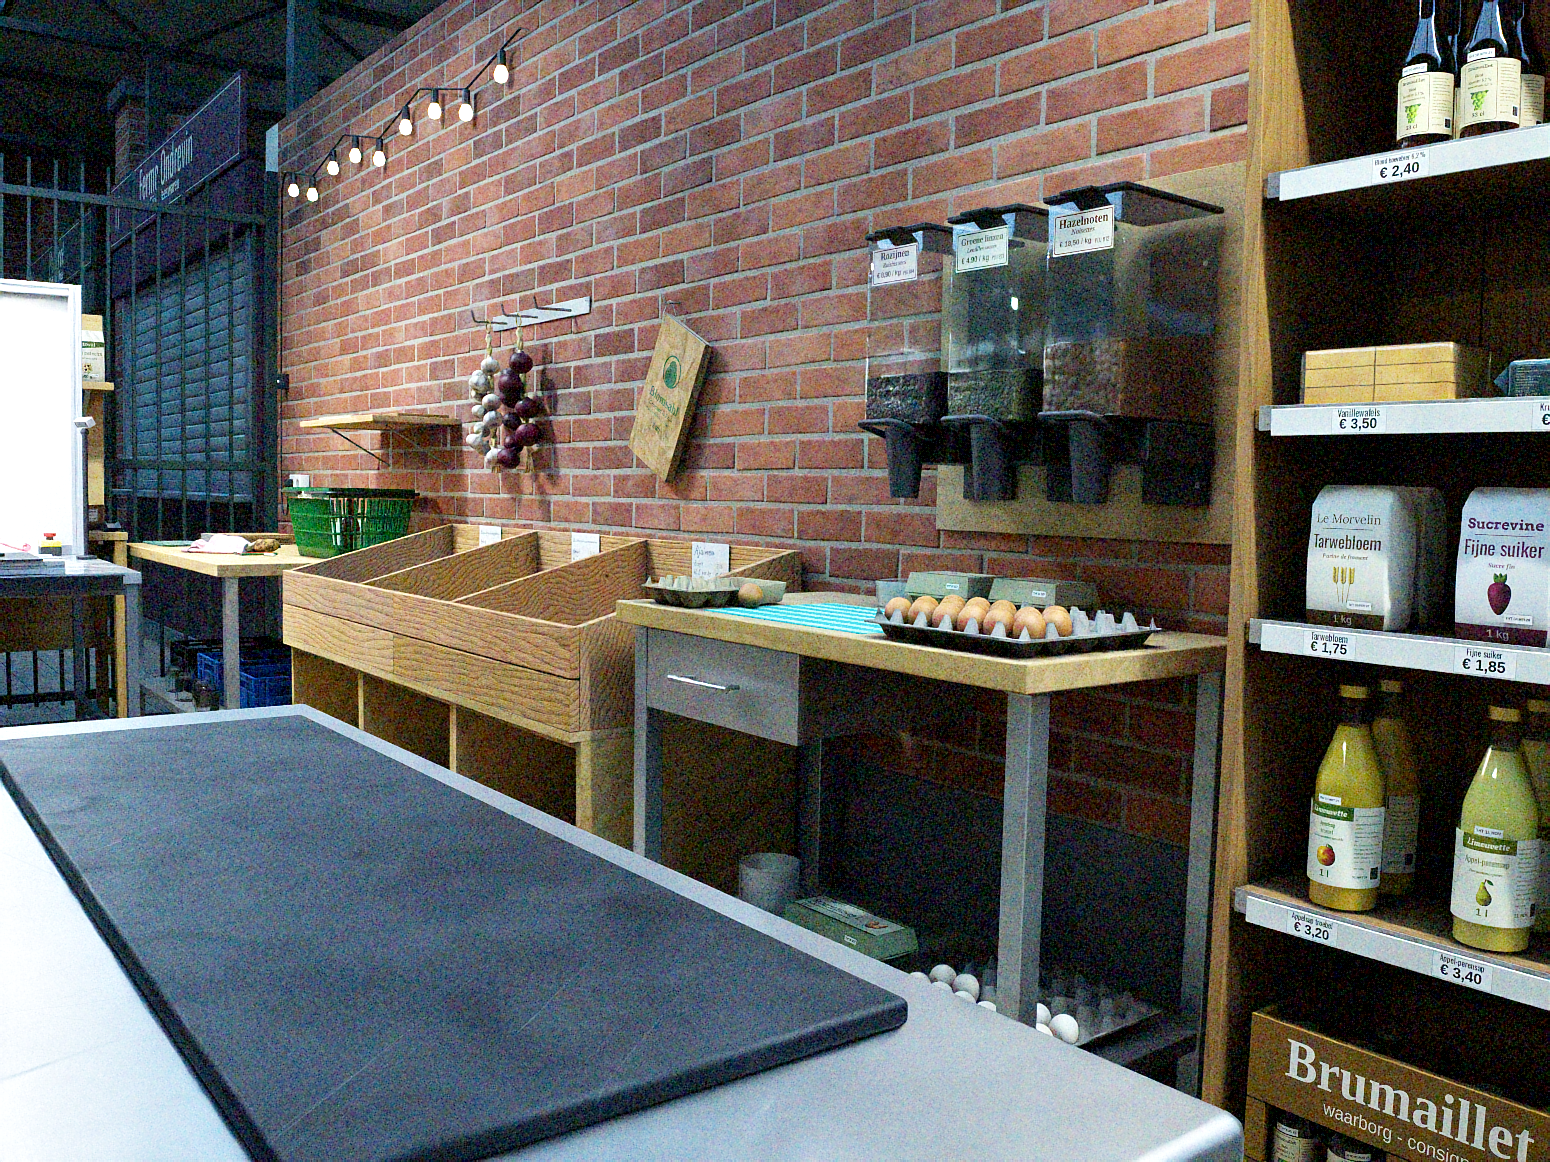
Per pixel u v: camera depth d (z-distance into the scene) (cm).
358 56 871.0
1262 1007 169.0
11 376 447.5
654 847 241.4
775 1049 24.2
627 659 253.5
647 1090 22.4
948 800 247.9
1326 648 150.0
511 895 32.4
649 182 325.1
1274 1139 160.5
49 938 29.9
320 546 430.0
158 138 794.5
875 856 265.1
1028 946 168.1
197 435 698.6
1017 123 229.1
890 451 219.8
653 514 328.1
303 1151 19.5
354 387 495.7
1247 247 156.8
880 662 182.4
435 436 435.4
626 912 31.3
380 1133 20.2
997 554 236.7
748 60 290.9
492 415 382.7
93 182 1228.2
